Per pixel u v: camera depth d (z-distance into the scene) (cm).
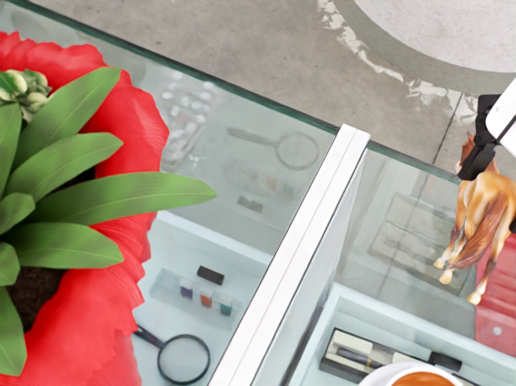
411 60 235.6
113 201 73.3
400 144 226.3
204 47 234.0
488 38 220.9
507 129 83.4
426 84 239.2
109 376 78.2
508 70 231.8
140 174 73.6
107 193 73.6
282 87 230.6
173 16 238.4
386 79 237.9
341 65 238.2
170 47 232.2
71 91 76.9
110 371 78.4
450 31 221.7
